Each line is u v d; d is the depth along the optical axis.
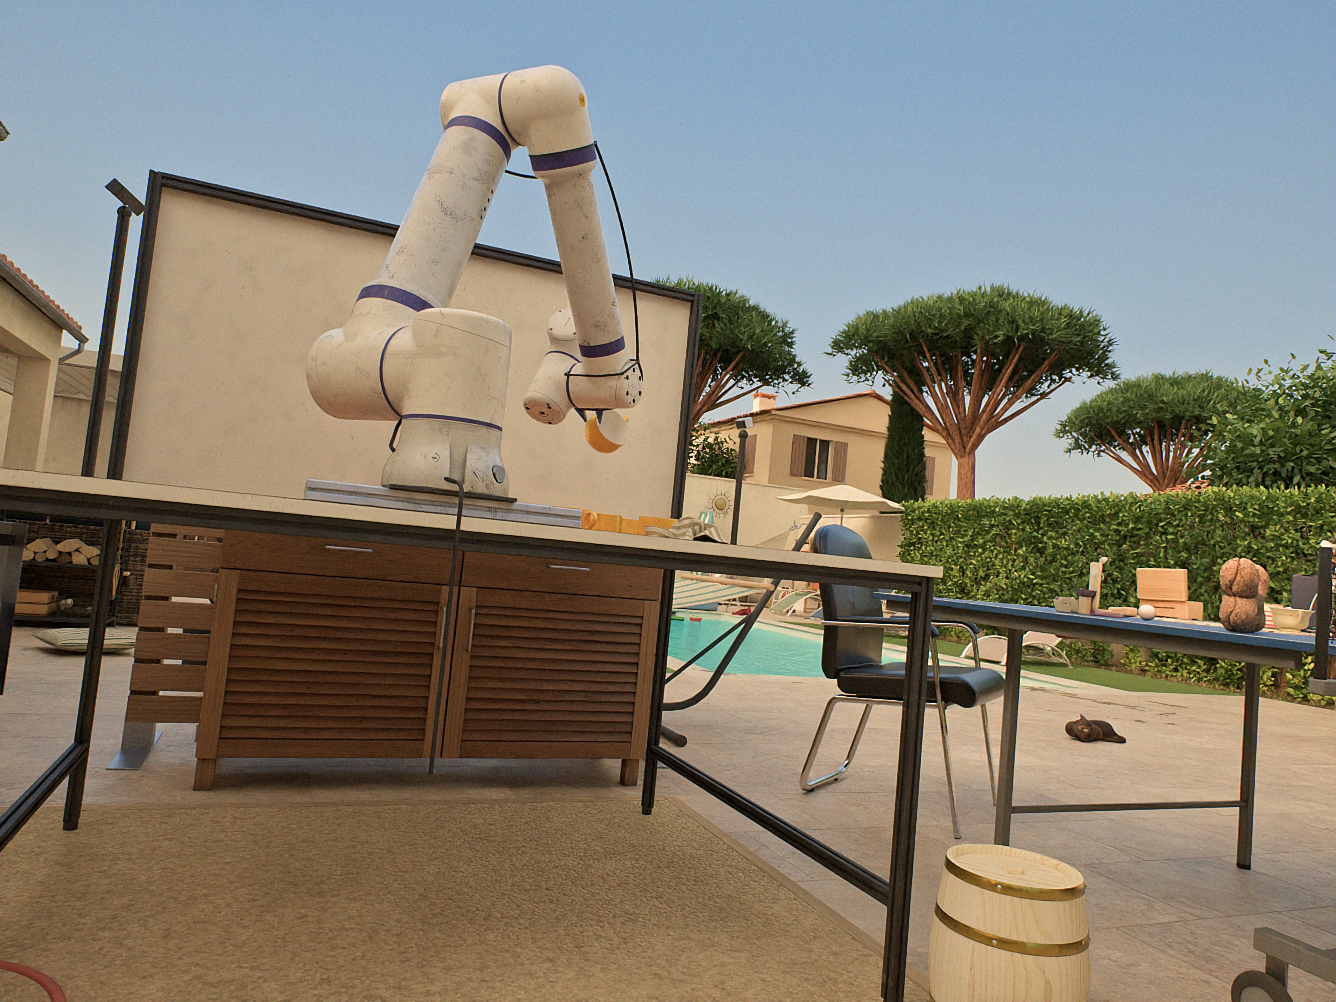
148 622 2.991
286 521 1.282
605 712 3.095
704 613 15.229
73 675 4.212
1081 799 3.606
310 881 2.033
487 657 2.941
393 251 1.569
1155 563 10.791
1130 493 11.123
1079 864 2.720
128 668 4.535
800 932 2.006
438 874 2.148
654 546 1.488
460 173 1.631
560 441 2.779
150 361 2.342
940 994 1.505
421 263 1.552
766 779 3.438
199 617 3.051
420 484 1.347
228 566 2.641
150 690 2.989
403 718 2.834
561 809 2.783
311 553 2.730
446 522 1.354
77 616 5.834
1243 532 9.771
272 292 2.467
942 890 1.552
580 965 1.745
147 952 1.635
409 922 1.866
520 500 2.720
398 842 2.345
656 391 2.909
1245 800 2.856
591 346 1.879
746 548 1.556
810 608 18.389
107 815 2.341
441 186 1.614
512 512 1.412
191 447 2.377
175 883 1.951
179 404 2.367
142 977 1.545
